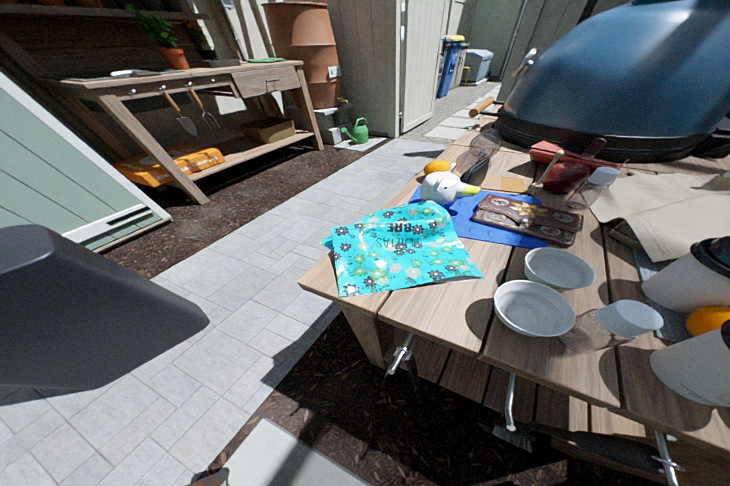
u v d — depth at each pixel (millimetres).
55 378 730
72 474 692
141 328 824
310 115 2292
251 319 1066
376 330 428
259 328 1033
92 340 736
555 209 427
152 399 834
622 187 506
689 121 530
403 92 2552
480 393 616
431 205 395
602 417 575
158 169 1553
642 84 498
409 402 817
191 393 847
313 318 1068
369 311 291
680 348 214
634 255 354
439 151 2570
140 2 1444
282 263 1326
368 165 2309
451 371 656
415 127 3234
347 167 2277
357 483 649
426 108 3212
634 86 504
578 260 295
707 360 189
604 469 689
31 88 1333
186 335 982
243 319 1067
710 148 616
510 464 699
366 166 2292
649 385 224
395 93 2493
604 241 384
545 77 600
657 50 475
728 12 453
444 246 370
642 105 517
